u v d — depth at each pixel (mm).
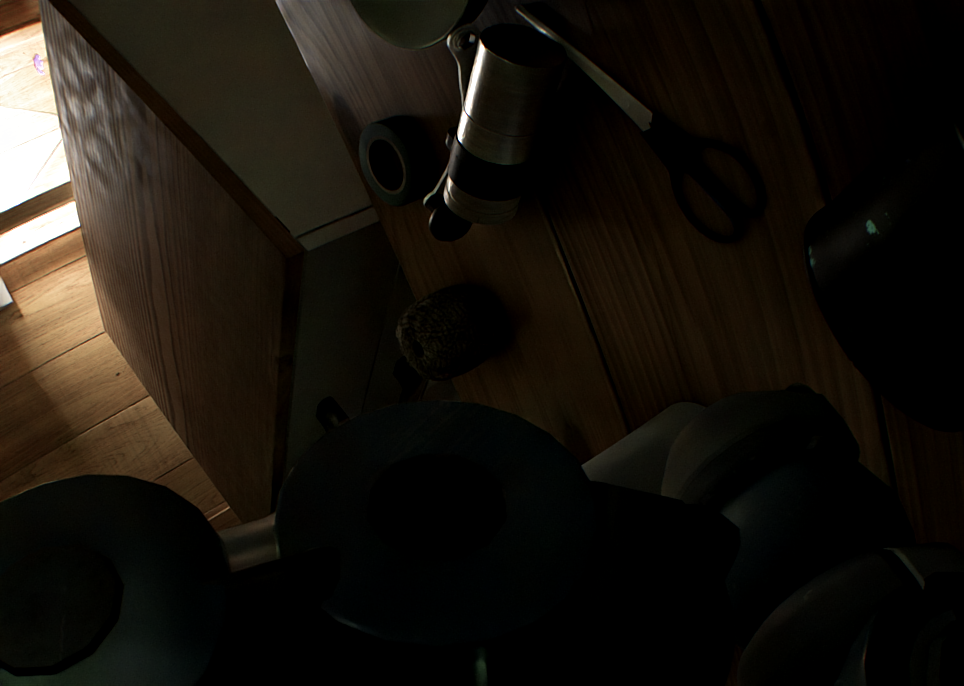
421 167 485
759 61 278
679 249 380
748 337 377
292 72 755
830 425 76
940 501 329
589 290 452
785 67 275
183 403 1237
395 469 51
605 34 330
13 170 1502
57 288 1604
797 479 71
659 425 422
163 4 775
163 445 1786
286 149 704
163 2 777
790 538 68
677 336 417
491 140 379
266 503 1151
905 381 222
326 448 53
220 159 684
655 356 440
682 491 80
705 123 320
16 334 1574
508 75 340
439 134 471
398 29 391
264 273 704
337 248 685
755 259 345
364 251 719
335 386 939
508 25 349
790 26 256
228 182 674
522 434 53
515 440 53
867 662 55
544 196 434
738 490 76
